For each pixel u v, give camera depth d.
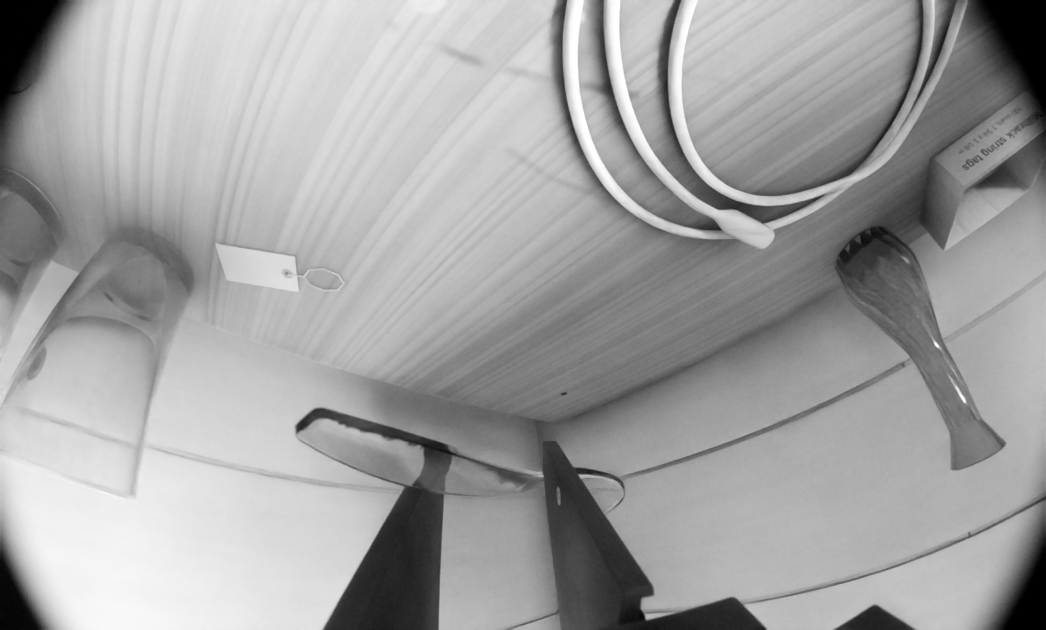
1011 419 0.103
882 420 0.182
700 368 0.318
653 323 0.236
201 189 0.107
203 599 0.133
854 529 0.171
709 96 0.104
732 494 0.254
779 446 0.239
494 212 0.145
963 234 0.130
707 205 0.141
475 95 0.102
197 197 0.109
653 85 0.102
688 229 0.158
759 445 0.252
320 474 0.238
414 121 0.107
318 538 0.211
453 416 0.365
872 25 0.068
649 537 0.292
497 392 0.306
